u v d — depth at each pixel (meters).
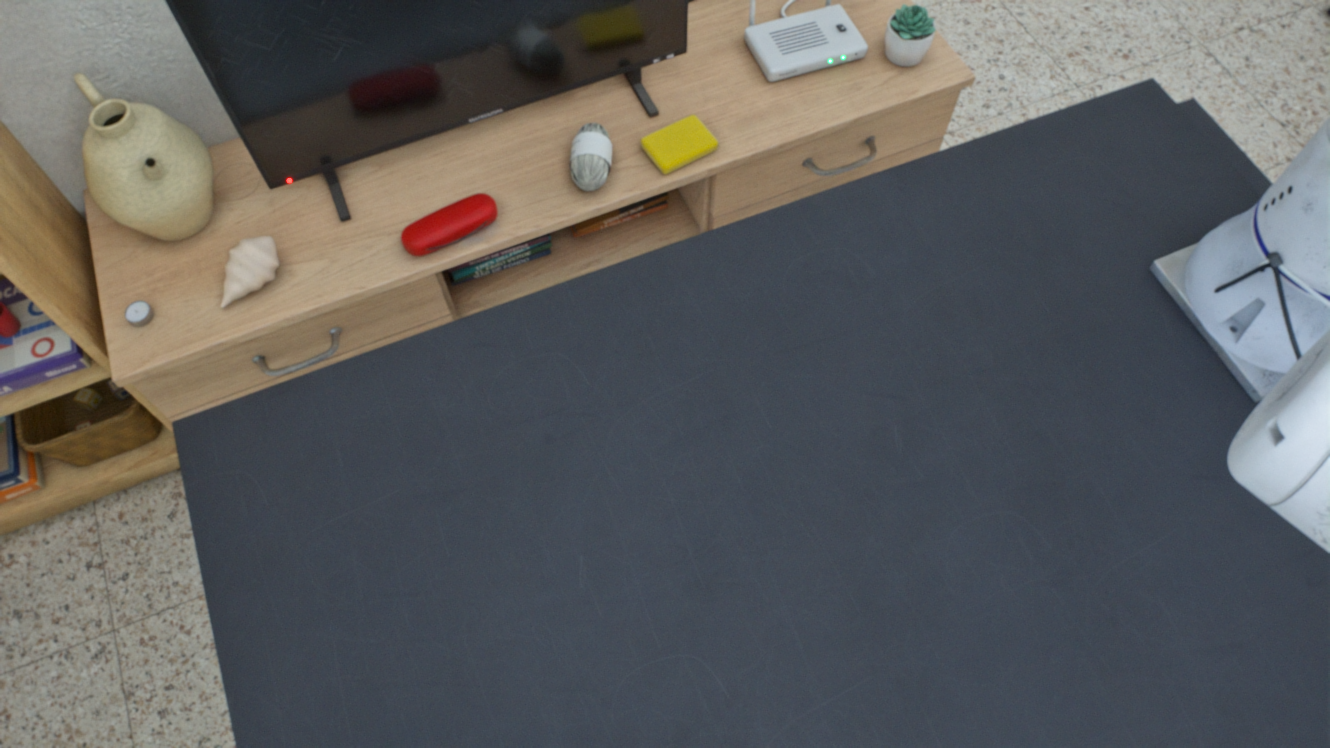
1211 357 1.035
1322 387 0.348
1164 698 0.861
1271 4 2.459
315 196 1.536
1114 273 1.090
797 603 0.910
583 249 1.748
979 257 1.103
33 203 1.400
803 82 1.645
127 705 1.629
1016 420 1.001
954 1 2.464
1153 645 0.885
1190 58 2.360
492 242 1.486
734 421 1.004
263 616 0.909
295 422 1.010
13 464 1.644
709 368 1.036
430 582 0.924
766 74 1.633
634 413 1.010
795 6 1.738
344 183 1.548
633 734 0.854
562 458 0.986
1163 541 0.934
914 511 0.953
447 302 1.615
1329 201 0.852
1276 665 0.873
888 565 0.927
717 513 0.955
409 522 0.954
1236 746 0.839
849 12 1.730
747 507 0.958
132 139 1.326
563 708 0.866
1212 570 0.919
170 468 1.834
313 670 0.884
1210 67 2.345
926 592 0.913
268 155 1.424
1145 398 1.011
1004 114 2.270
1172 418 0.999
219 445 0.998
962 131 2.244
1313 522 0.367
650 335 1.057
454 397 1.022
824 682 0.874
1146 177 1.159
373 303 1.502
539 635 0.898
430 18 1.343
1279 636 0.886
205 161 1.420
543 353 1.047
